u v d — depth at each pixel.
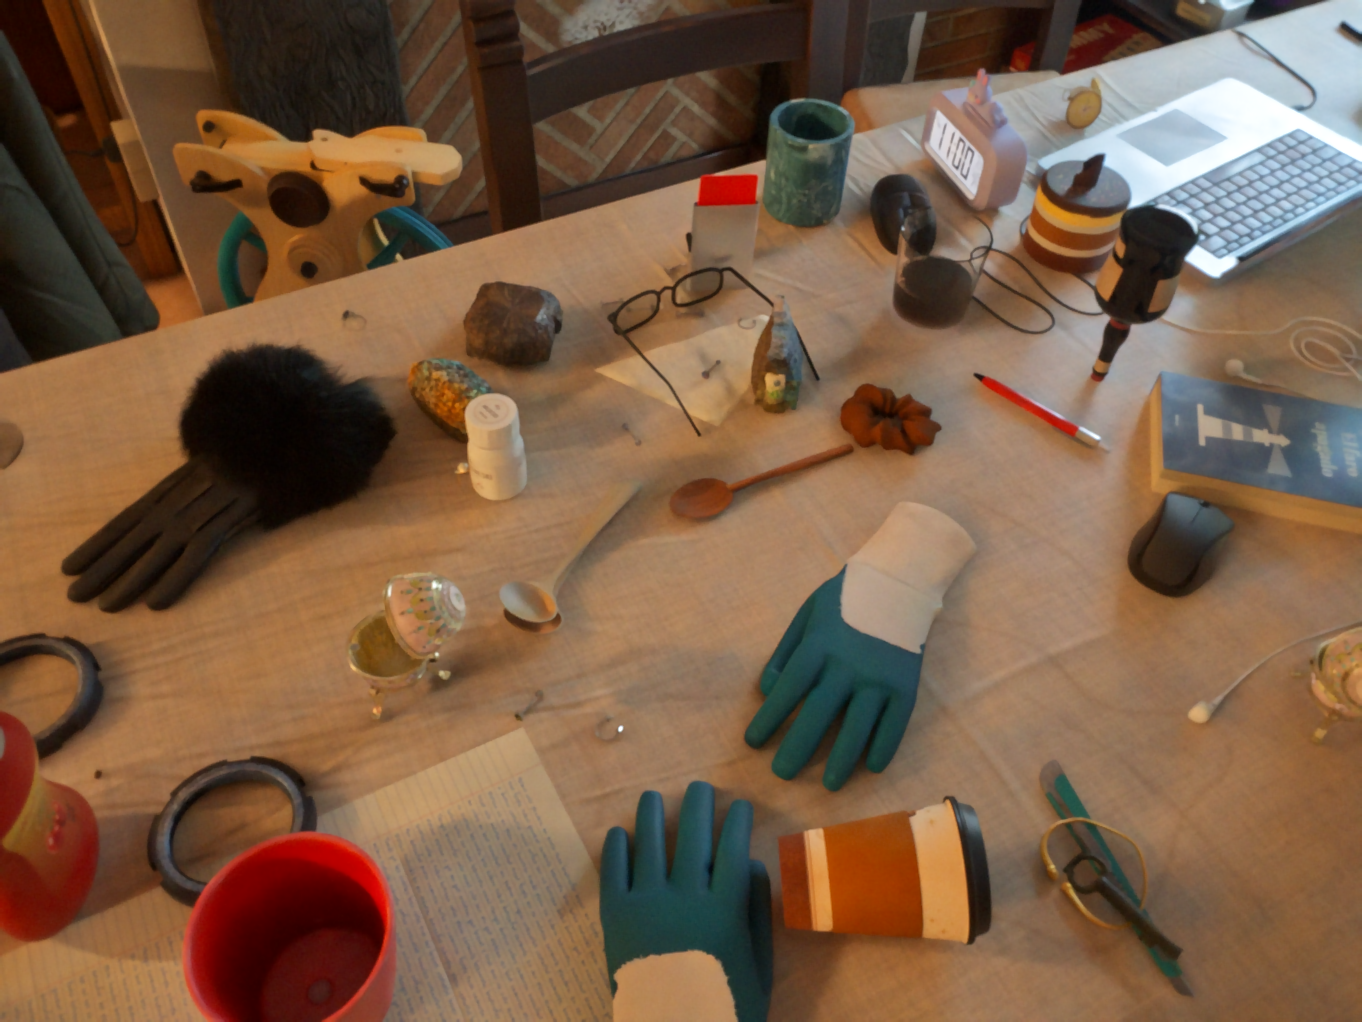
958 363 1.039
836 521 0.912
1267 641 0.852
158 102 1.864
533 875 0.714
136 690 0.788
